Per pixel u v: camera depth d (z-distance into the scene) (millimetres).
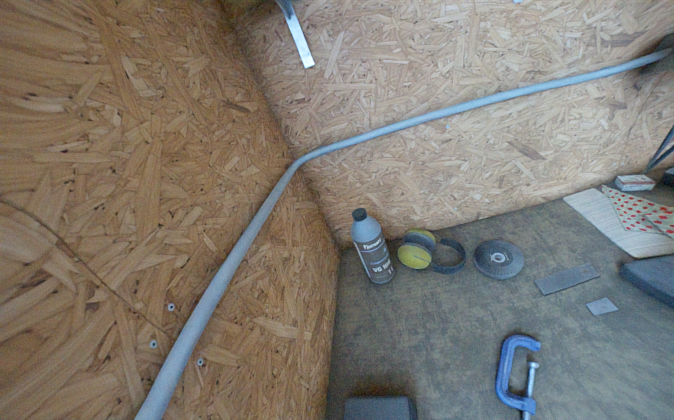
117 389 111
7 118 97
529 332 354
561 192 580
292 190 533
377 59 449
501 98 441
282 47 448
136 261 166
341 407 373
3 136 95
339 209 689
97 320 117
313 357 408
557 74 406
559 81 396
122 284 147
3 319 84
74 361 98
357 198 660
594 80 391
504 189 597
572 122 461
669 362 237
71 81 126
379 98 496
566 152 509
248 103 428
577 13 327
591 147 486
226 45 388
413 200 647
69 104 124
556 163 531
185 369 173
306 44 438
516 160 544
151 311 165
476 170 574
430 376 370
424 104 493
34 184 100
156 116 218
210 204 274
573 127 467
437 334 434
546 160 531
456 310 462
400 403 299
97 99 149
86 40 139
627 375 236
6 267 87
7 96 99
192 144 266
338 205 681
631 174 507
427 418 309
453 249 609
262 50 453
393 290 572
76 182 126
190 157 258
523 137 506
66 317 100
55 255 103
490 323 406
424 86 471
